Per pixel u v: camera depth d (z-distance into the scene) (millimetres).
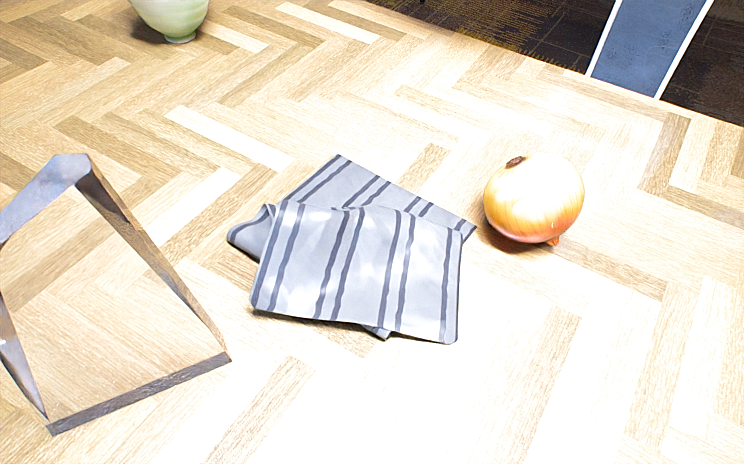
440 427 345
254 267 421
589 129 556
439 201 479
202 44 626
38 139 506
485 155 522
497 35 2165
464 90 592
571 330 397
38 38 616
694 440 348
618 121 567
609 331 398
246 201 467
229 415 344
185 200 464
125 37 628
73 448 327
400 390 360
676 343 394
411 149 524
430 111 565
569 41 2159
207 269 418
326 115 552
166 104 550
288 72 598
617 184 503
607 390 368
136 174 482
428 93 585
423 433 342
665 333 400
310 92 576
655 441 346
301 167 499
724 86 1994
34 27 630
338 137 530
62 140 507
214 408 347
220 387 356
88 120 528
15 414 339
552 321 402
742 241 463
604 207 483
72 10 660
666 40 728
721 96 1952
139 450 328
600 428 350
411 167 506
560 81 611
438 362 375
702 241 461
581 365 379
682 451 343
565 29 2221
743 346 396
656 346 392
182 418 342
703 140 553
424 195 483
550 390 366
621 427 351
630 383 372
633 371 378
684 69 2061
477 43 657
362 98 574
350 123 545
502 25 2219
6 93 548
